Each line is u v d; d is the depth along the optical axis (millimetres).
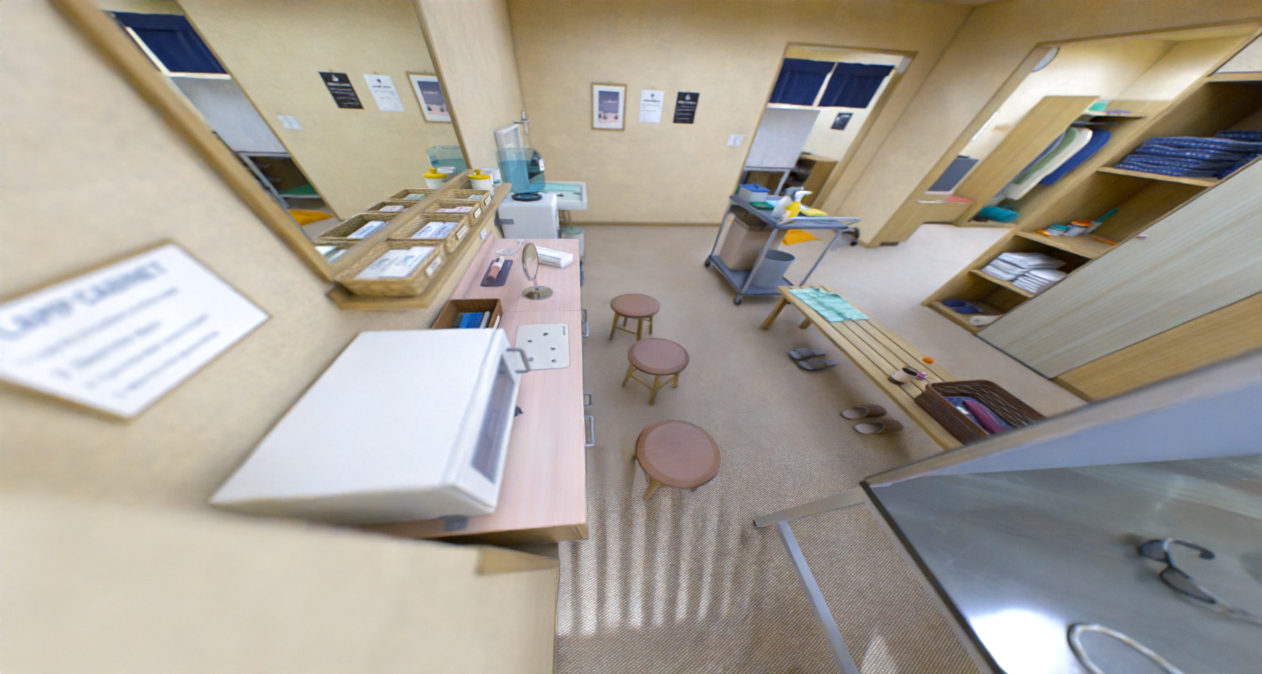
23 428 269
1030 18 2337
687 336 2207
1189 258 1503
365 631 186
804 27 2669
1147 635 513
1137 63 3543
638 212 3950
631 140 3268
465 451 427
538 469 673
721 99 3041
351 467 400
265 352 474
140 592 95
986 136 4063
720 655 939
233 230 439
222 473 412
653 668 911
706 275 2999
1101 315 1768
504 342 655
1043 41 2279
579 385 873
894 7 2616
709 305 2557
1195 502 699
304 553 150
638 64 2772
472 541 809
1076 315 1858
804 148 4731
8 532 75
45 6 291
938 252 3765
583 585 1059
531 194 1896
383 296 633
